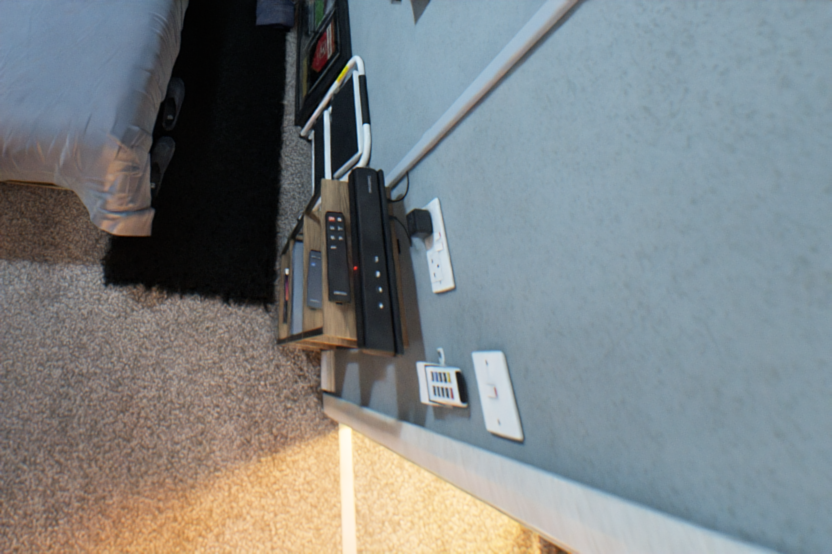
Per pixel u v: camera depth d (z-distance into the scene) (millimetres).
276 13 2489
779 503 279
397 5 1168
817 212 276
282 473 1341
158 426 1401
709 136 345
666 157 378
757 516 289
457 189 736
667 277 366
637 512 356
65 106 1506
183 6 2228
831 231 268
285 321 1513
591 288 442
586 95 476
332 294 843
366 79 1403
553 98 527
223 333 1569
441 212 784
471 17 753
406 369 861
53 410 1417
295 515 1285
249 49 2391
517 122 593
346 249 899
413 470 1356
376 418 957
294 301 1298
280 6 2536
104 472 1329
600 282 432
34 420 1400
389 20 1225
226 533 1257
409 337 863
